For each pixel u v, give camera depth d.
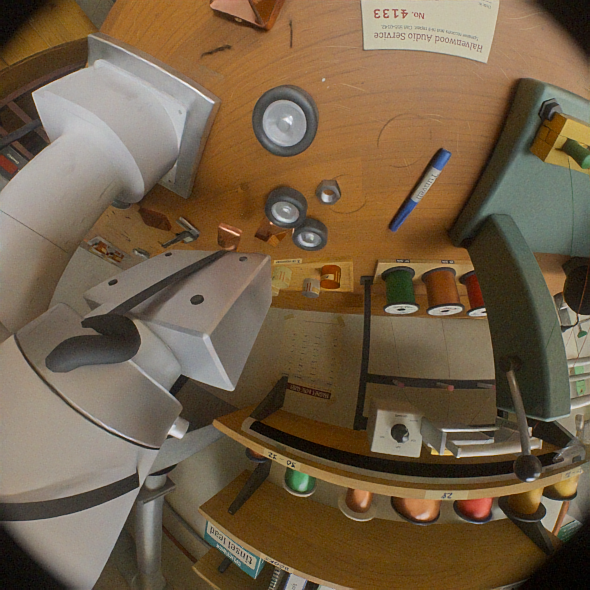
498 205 0.102
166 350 0.056
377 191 0.178
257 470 0.307
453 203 0.153
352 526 0.175
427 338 0.386
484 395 0.249
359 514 0.139
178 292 0.067
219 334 0.055
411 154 0.123
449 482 0.107
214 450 0.438
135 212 0.290
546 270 0.153
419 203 0.173
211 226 0.314
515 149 0.054
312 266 0.388
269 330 0.594
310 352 0.500
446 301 0.238
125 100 0.062
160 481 0.261
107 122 0.058
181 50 0.057
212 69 0.078
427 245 0.237
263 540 0.137
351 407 0.385
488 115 0.057
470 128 0.075
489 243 0.122
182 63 0.068
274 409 0.392
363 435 0.302
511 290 0.093
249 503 0.230
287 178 0.190
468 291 0.251
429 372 0.345
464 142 0.089
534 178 0.058
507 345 0.091
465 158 0.101
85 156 0.061
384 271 0.326
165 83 0.075
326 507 0.239
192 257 0.110
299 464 0.194
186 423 0.057
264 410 0.341
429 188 0.149
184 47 0.055
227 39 0.056
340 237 0.280
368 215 0.219
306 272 0.424
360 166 0.155
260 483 0.301
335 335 0.496
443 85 0.058
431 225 0.197
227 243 0.321
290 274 0.427
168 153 0.127
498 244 0.108
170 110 0.097
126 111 0.066
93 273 0.725
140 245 0.460
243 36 0.055
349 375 0.429
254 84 0.093
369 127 0.114
